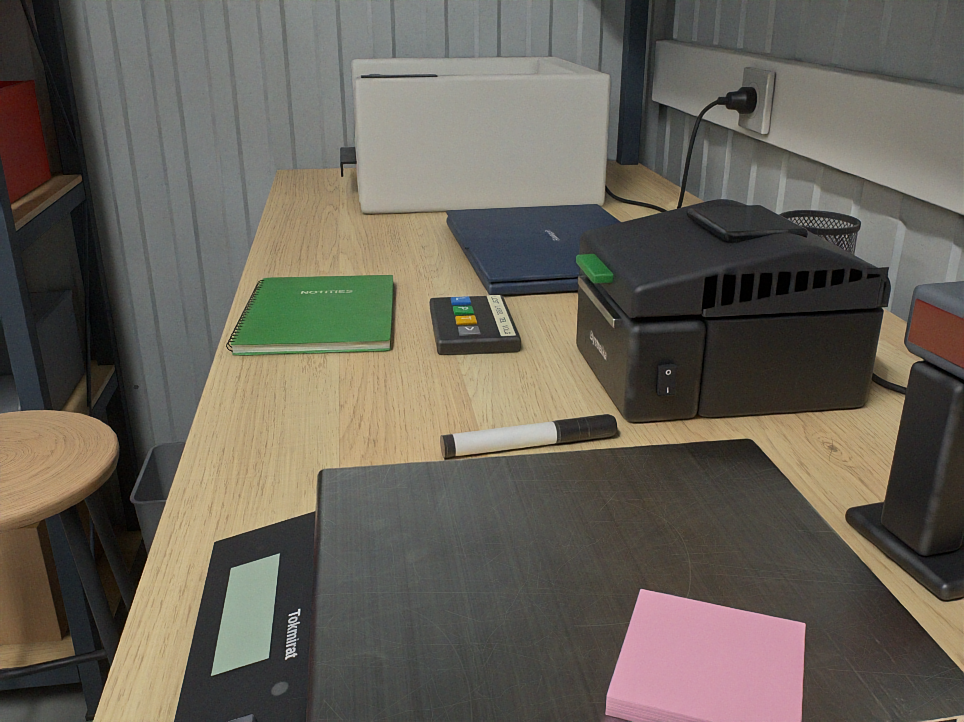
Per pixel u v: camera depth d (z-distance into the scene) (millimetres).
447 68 1616
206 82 1670
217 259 1799
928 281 981
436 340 850
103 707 435
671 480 552
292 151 1735
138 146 1695
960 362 481
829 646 414
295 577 476
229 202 1754
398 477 555
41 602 1591
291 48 1669
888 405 748
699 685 376
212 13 1621
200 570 537
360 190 1352
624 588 453
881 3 1037
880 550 556
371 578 461
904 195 1016
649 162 1852
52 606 1596
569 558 477
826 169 1189
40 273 1754
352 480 552
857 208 1118
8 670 1418
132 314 1814
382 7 1659
